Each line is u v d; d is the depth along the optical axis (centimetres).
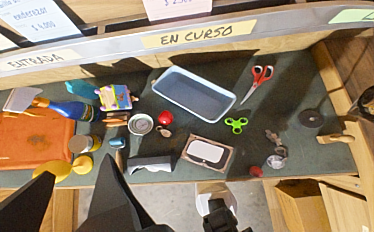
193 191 115.3
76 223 120.0
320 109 39.6
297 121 39.5
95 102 48.8
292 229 82.8
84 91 41.4
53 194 109.5
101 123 46.5
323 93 40.5
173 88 46.4
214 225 27.4
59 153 44.9
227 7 15.9
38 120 48.9
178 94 45.6
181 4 14.7
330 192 44.8
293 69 43.3
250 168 36.2
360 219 35.7
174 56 43.2
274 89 42.5
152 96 46.7
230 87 44.3
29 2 13.2
